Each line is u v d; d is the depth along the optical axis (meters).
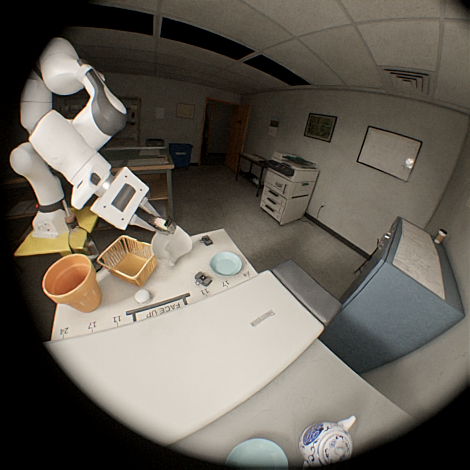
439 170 1.271
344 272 1.791
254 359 0.221
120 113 0.223
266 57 1.593
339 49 1.061
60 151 0.127
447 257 0.610
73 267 0.214
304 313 0.344
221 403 0.130
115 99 0.210
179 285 0.402
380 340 0.500
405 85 1.145
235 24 0.947
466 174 0.777
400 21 0.464
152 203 1.850
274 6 0.681
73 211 0.429
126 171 0.274
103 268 0.327
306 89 2.566
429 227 1.294
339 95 2.121
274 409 0.164
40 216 0.238
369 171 1.989
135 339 0.176
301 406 0.172
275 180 2.390
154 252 0.376
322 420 0.140
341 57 1.189
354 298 0.625
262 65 1.875
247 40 1.232
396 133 1.603
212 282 0.452
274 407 0.168
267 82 2.685
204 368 0.181
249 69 2.122
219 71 2.347
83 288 0.180
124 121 0.247
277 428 0.126
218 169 4.540
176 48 1.387
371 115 1.822
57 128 0.114
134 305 0.286
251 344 0.250
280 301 0.368
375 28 0.626
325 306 0.375
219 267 0.513
